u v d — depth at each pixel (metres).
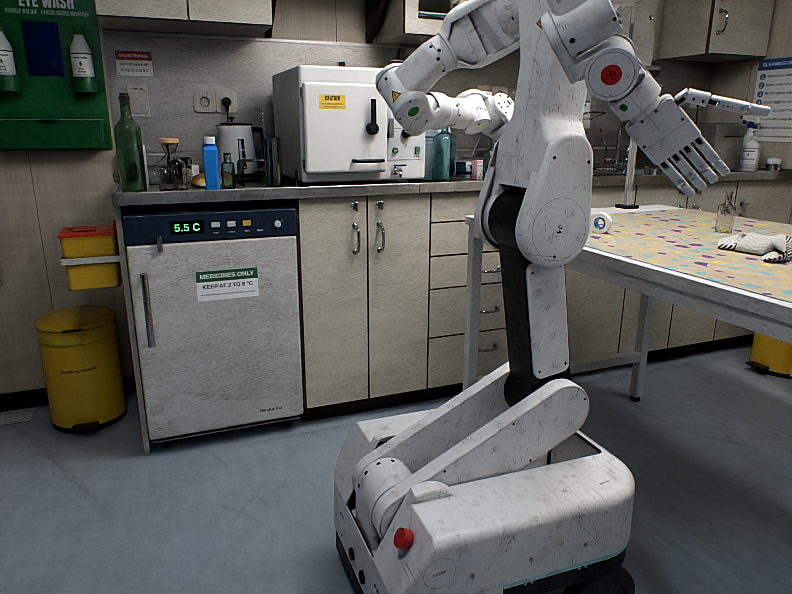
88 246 1.891
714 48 2.879
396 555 1.186
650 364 2.925
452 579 1.134
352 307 2.233
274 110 2.371
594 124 3.115
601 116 3.118
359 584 1.383
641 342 2.455
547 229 1.181
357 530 1.348
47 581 1.521
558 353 1.340
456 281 2.369
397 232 2.222
